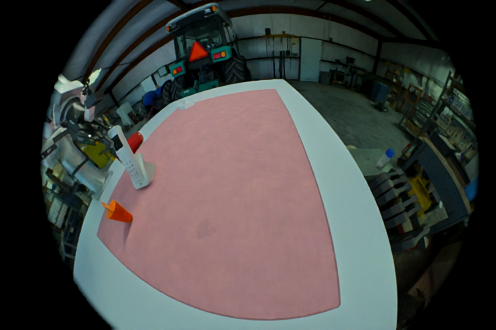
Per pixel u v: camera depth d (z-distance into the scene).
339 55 3.390
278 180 0.226
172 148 0.345
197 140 0.350
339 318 0.051
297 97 0.525
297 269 0.122
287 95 0.551
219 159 0.280
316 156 0.257
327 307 0.071
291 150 0.276
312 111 0.410
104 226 0.140
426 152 0.309
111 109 3.498
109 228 0.142
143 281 0.086
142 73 3.252
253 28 2.845
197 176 0.252
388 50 1.819
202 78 1.764
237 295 0.101
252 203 0.200
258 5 1.799
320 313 0.066
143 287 0.077
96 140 0.100
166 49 2.812
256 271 0.126
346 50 3.080
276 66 4.289
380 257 0.094
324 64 3.948
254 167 0.253
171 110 0.719
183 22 0.784
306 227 0.162
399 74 1.671
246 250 0.149
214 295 0.099
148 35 1.324
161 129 0.492
